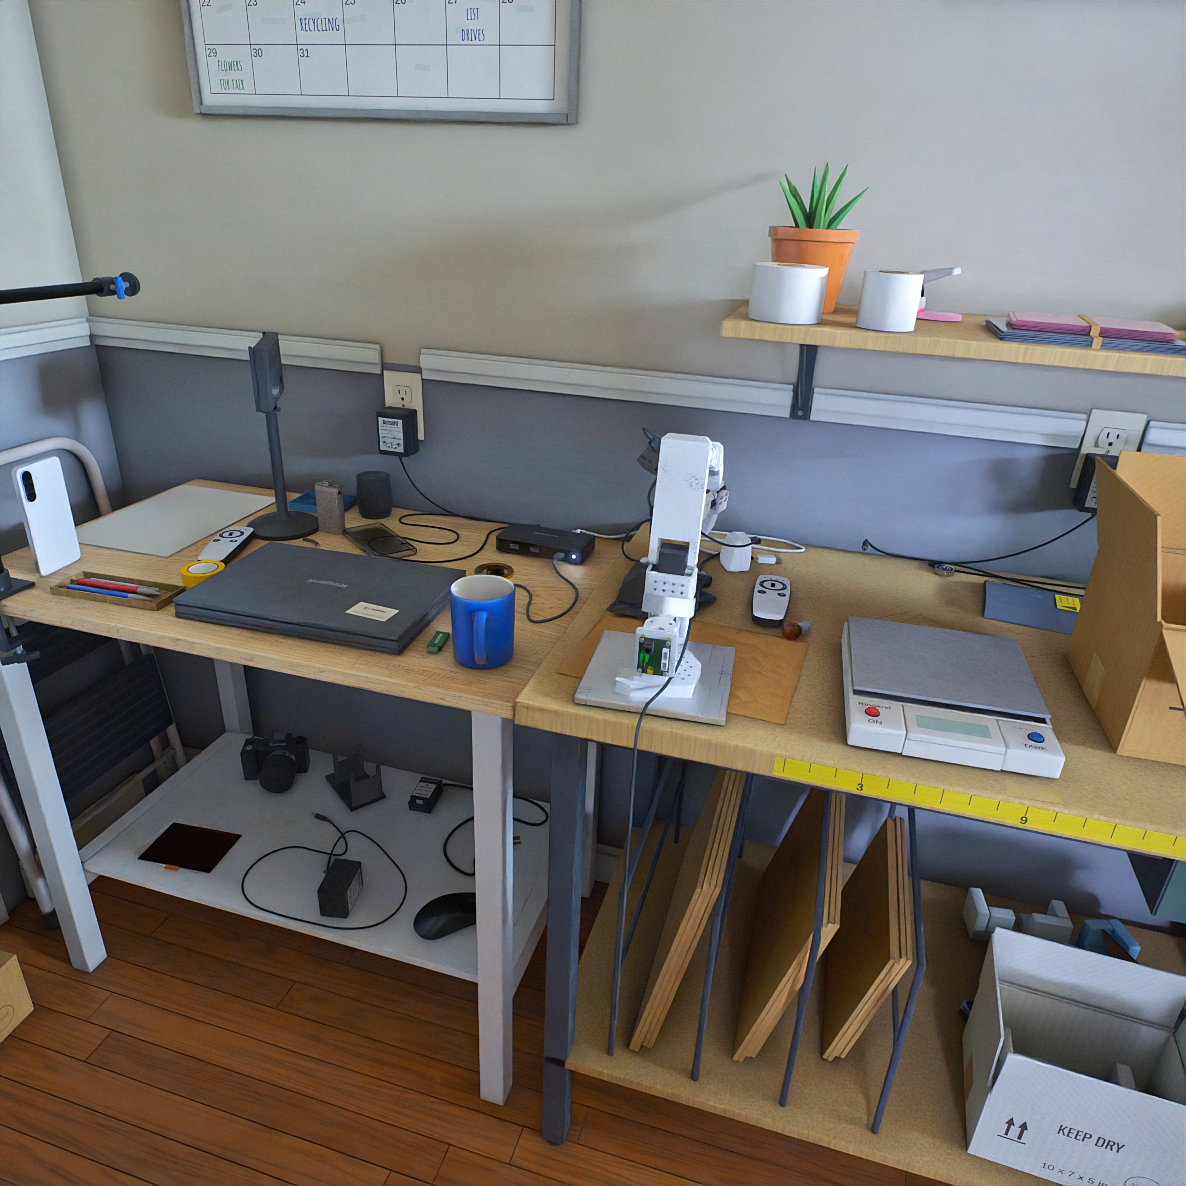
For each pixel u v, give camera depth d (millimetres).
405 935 1349
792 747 858
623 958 1162
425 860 1502
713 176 1207
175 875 1443
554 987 1136
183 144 1410
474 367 1405
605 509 1456
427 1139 1278
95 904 1660
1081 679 997
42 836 1390
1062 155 1084
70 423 1594
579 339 1353
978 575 1288
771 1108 1137
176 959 1552
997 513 1278
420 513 1533
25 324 1476
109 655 1773
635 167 1231
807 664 1015
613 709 907
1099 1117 992
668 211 1242
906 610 1164
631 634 1040
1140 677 840
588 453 1424
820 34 1106
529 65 1209
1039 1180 1066
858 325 984
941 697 881
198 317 1532
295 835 1545
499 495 1502
